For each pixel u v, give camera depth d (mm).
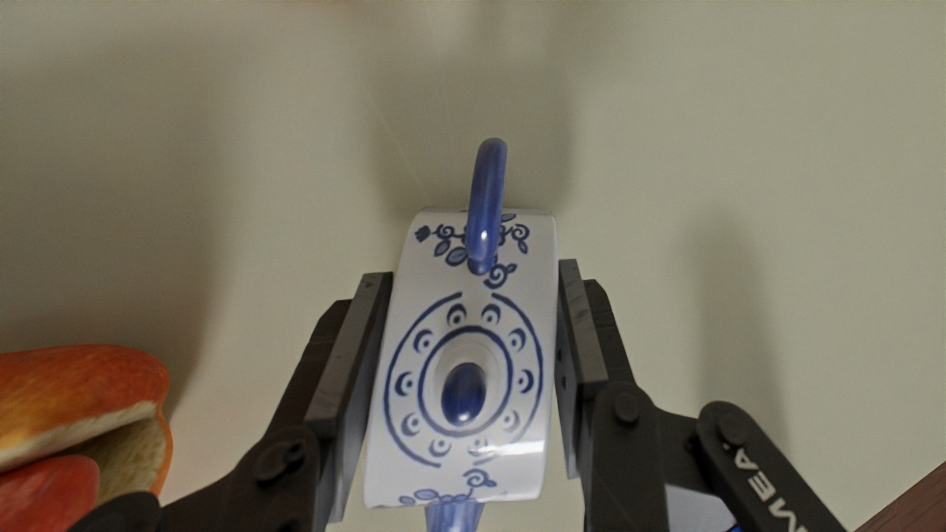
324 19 145
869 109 169
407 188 134
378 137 137
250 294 120
